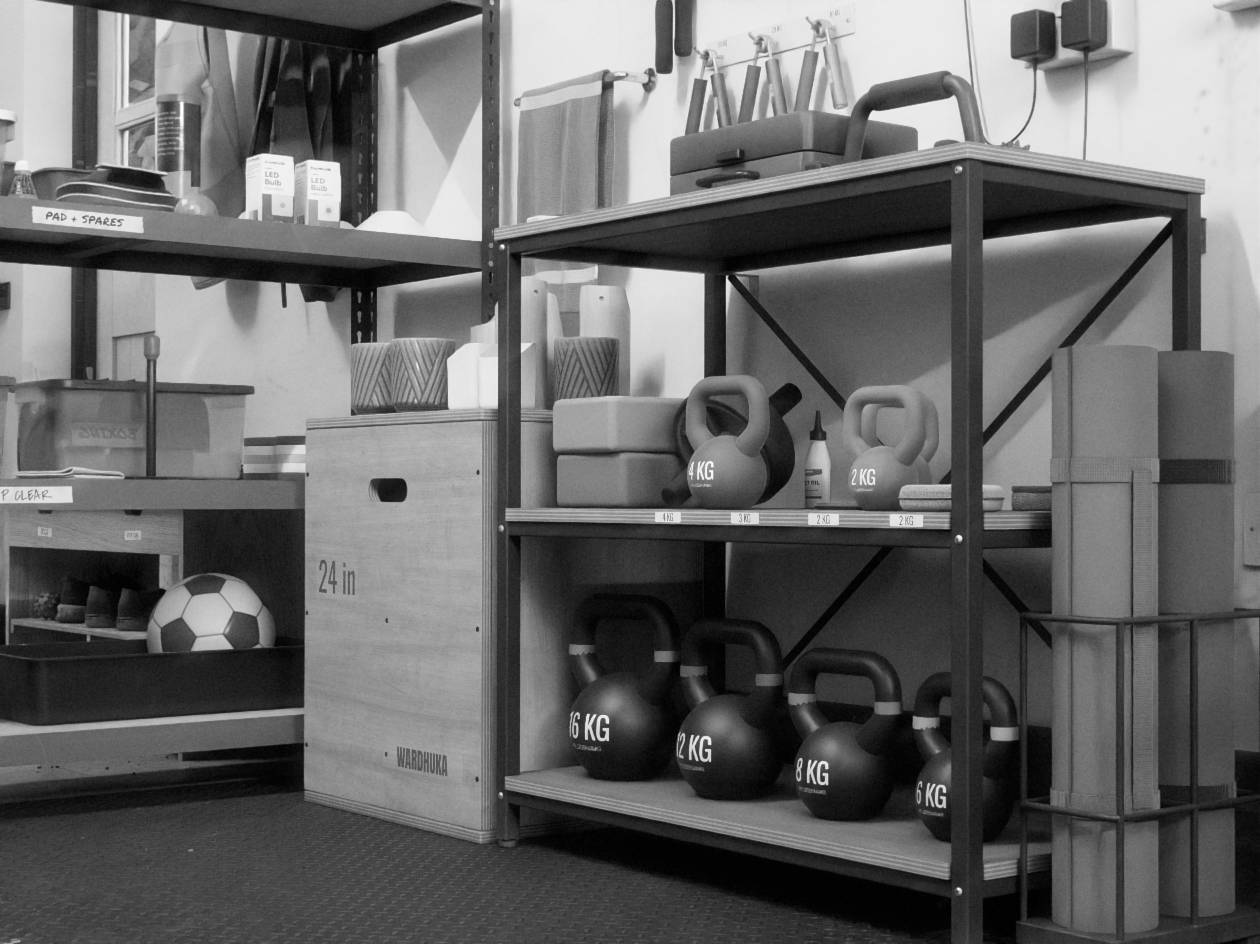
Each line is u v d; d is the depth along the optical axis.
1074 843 2.106
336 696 3.140
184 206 3.415
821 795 2.391
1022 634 2.153
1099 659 2.092
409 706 2.971
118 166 3.132
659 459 2.750
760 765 2.546
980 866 2.126
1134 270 2.444
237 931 2.255
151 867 2.642
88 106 5.468
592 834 2.907
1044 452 2.611
